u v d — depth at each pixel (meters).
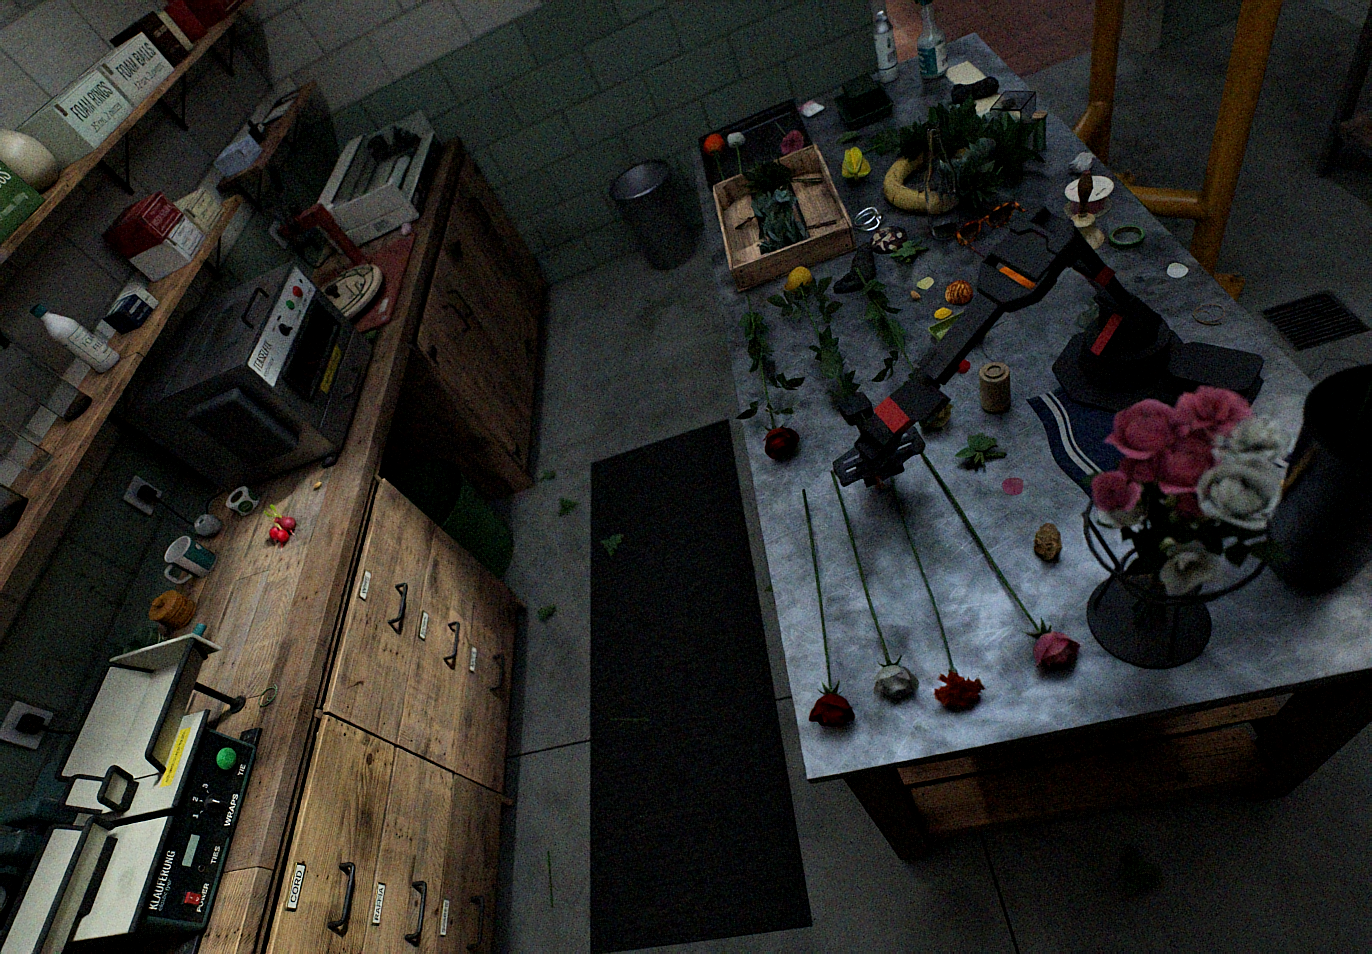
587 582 2.583
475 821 1.945
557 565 2.686
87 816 1.310
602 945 1.845
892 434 1.058
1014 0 3.849
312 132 3.184
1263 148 2.572
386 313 2.397
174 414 1.853
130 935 1.245
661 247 3.434
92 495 1.822
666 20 2.940
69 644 1.667
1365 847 1.408
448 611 2.115
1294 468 0.820
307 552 1.806
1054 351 1.303
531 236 3.670
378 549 1.895
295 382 1.998
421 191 2.874
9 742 1.500
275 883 1.348
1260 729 1.465
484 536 2.636
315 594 1.697
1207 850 1.501
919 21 4.106
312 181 3.116
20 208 1.637
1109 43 2.289
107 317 1.895
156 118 2.373
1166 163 2.711
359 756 1.621
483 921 1.853
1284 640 0.905
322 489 1.948
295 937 1.334
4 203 1.606
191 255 2.100
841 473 1.182
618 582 2.523
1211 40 3.036
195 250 2.122
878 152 1.874
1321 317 2.105
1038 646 0.977
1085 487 1.127
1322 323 2.102
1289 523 0.869
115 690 1.427
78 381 1.871
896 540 1.202
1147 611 0.980
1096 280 1.016
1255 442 0.666
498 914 1.998
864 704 1.063
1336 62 2.685
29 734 1.521
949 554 1.151
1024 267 0.948
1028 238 0.953
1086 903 1.527
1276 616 0.924
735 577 2.354
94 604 1.748
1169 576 0.713
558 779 2.173
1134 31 3.166
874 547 1.210
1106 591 1.019
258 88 2.938
